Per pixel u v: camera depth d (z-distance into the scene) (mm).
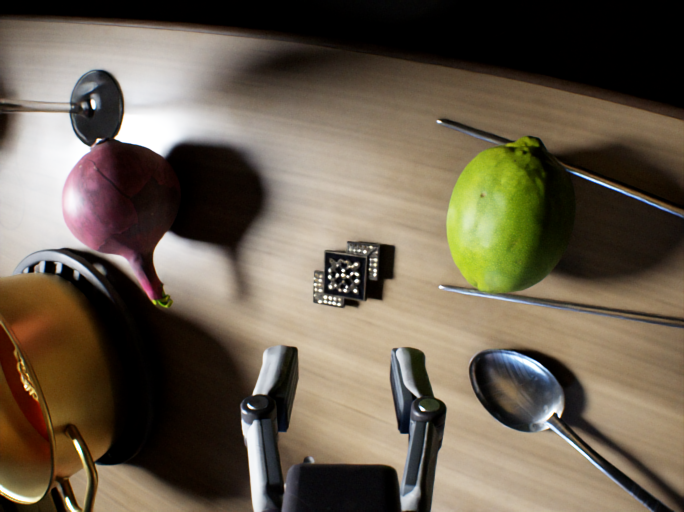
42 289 339
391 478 99
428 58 256
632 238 230
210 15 1174
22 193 411
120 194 278
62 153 380
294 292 313
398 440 302
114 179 278
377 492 95
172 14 1219
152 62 327
